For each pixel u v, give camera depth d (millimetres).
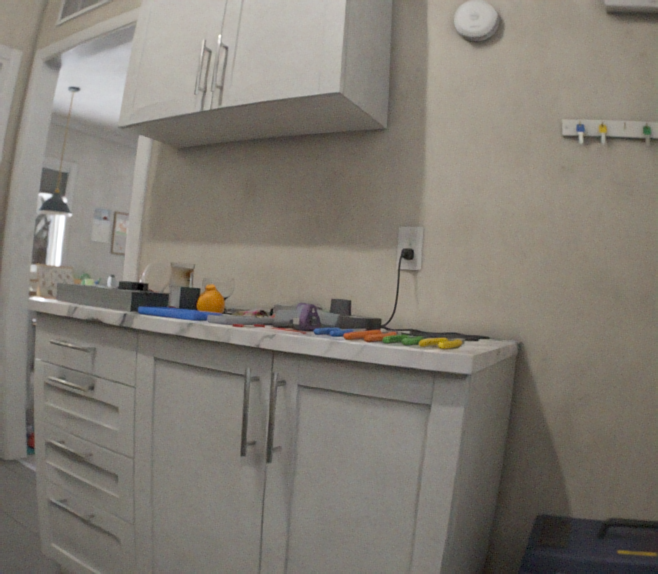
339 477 988
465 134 1435
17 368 2526
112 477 1286
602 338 1238
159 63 1614
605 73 1245
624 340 1209
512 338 1351
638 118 1203
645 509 1140
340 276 1596
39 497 1443
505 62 1382
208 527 1131
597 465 1217
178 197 1918
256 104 1422
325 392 1011
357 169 1587
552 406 1289
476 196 1415
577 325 1271
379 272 1539
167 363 1203
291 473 1029
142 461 1221
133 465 1238
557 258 1305
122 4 2194
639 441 1169
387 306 1522
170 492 1187
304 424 1029
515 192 1364
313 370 1015
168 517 1189
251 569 1061
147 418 1216
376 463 954
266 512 1049
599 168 1256
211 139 1798
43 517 1435
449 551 908
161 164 1972
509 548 1307
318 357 1012
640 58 1195
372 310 1543
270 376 1060
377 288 1539
